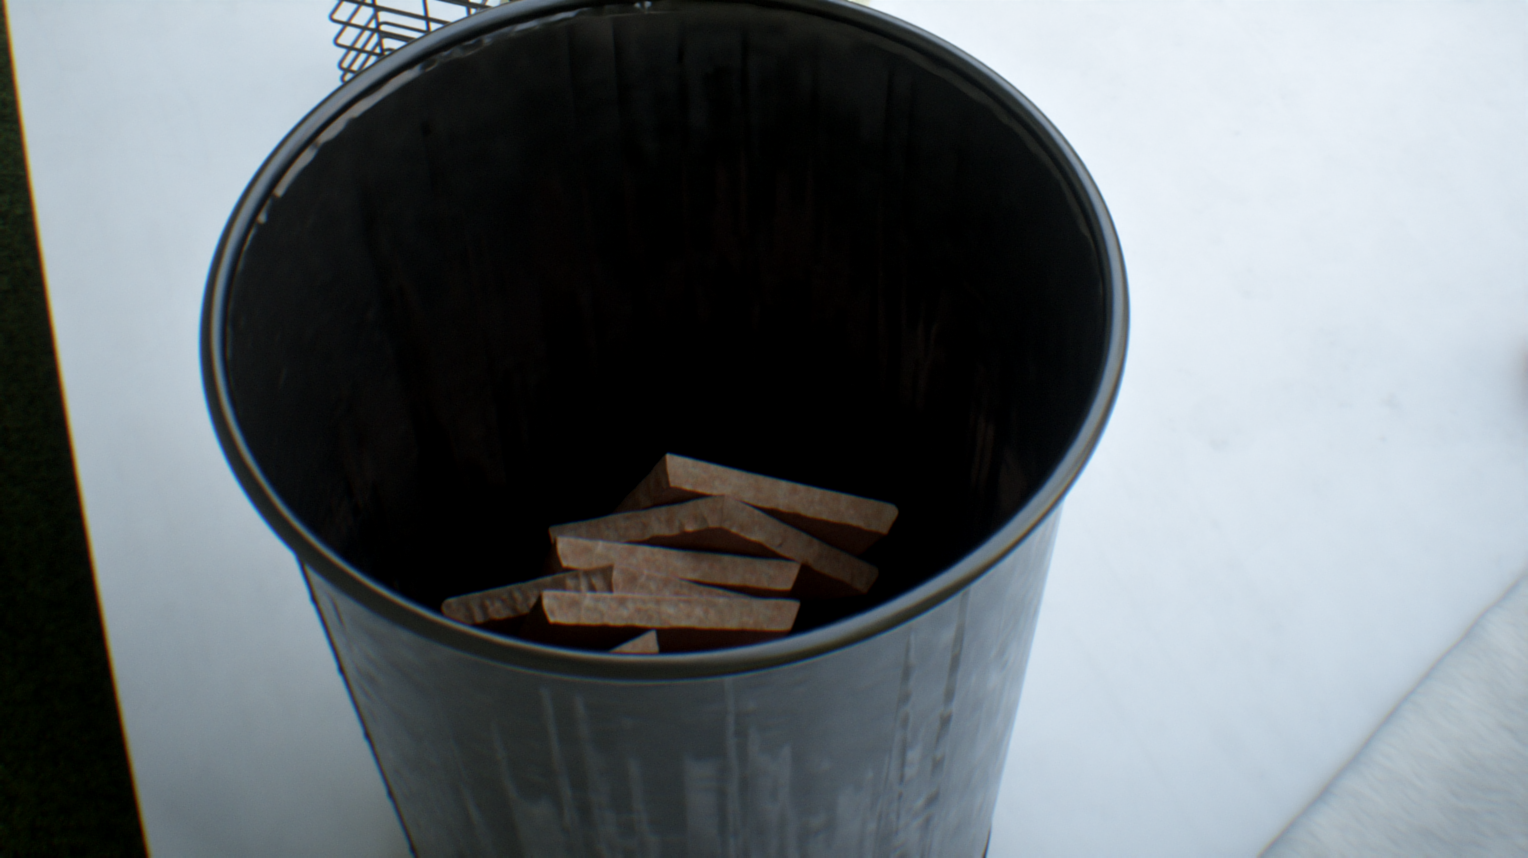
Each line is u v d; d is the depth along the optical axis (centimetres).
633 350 91.6
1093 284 71.5
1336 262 116.2
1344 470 106.0
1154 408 108.9
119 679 96.3
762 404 93.7
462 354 86.9
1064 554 102.4
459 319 85.9
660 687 61.8
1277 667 97.7
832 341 90.0
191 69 126.5
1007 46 128.7
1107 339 68.6
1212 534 103.3
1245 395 109.5
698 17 81.4
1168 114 124.6
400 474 86.3
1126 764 94.1
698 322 91.0
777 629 85.9
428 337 84.9
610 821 67.9
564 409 92.3
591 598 84.2
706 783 66.0
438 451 88.2
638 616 84.5
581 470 94.9
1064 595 100.7
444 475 89.2
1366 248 117.0
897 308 86.8
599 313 89.8
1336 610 100.0
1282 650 98.4
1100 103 125.2
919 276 85.0
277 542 102.2
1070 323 75.1
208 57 127.3
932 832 76.0
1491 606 99.0
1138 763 94.1
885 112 81.4
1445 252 116.8
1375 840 90.4
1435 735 94.0
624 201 86.6
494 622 89.5
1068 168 74.2
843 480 94.8
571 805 67.6
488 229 84.5
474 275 85.3
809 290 88.8
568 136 83.8
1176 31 129.8
